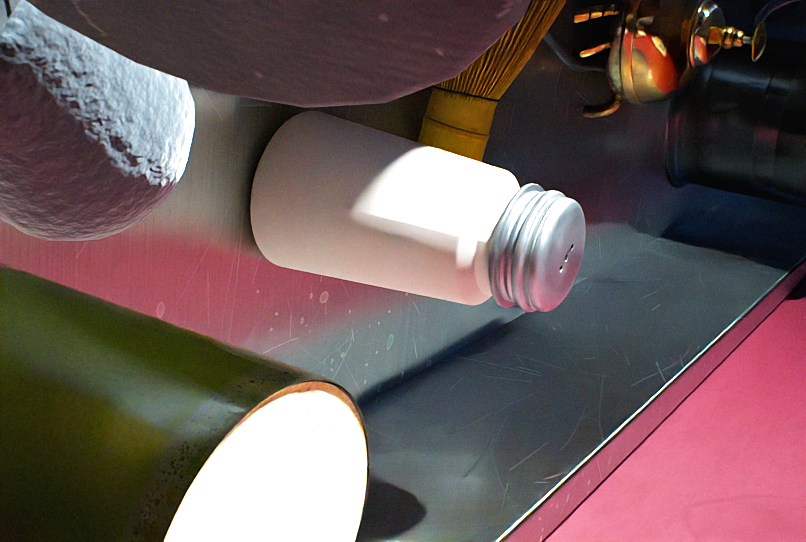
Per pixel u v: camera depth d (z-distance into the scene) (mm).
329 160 360
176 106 100
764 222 899
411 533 383
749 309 674
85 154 93
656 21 580
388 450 441
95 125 92
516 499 414
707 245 807
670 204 824
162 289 350
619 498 473
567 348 573
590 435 474
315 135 368
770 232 867
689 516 464
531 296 336
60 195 95
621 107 680
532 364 546
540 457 449
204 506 218
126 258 333
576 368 547
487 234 338
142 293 343
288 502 245
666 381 543
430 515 396
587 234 681
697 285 707
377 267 356
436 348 534
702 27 591
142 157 97
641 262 745
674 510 468
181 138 102
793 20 1034
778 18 955
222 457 219
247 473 228
